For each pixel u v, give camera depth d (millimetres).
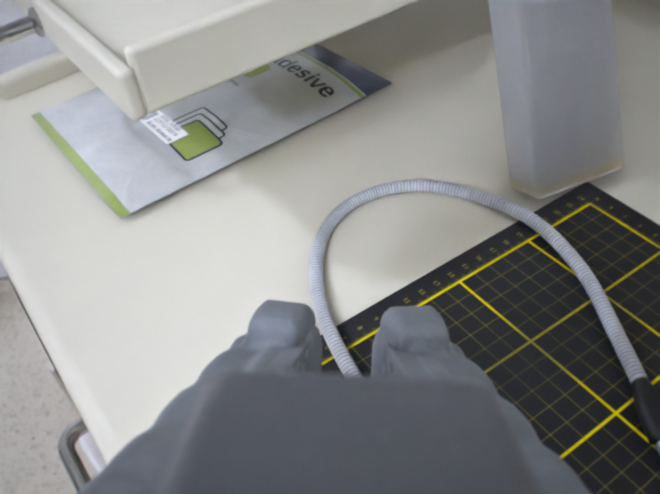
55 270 383
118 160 438
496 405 66
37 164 466
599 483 259
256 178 432
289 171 434
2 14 1305
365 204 403
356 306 343
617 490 256
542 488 111
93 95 507
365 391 67
